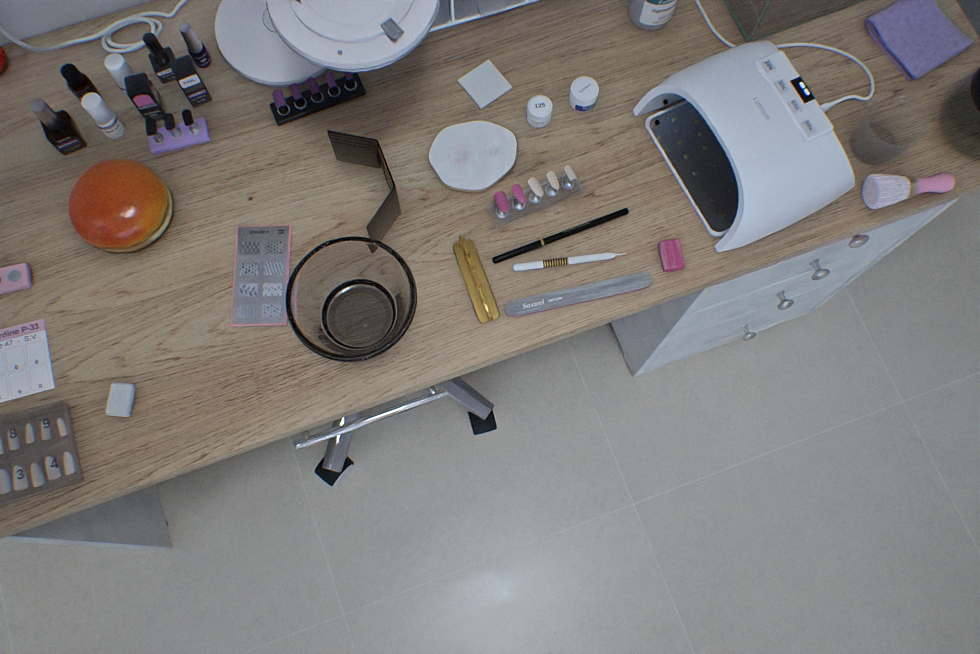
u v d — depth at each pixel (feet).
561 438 5.590
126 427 3.079
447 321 3.202
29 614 5.256
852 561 5.396
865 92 3.489
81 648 5.205
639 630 5.269
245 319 3.184
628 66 3.510
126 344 3.164
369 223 3.059
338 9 2.360
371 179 3.358
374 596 5.306
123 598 5.287
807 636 5.270
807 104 3.079
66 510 2.999
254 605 5.284
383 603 5.296
